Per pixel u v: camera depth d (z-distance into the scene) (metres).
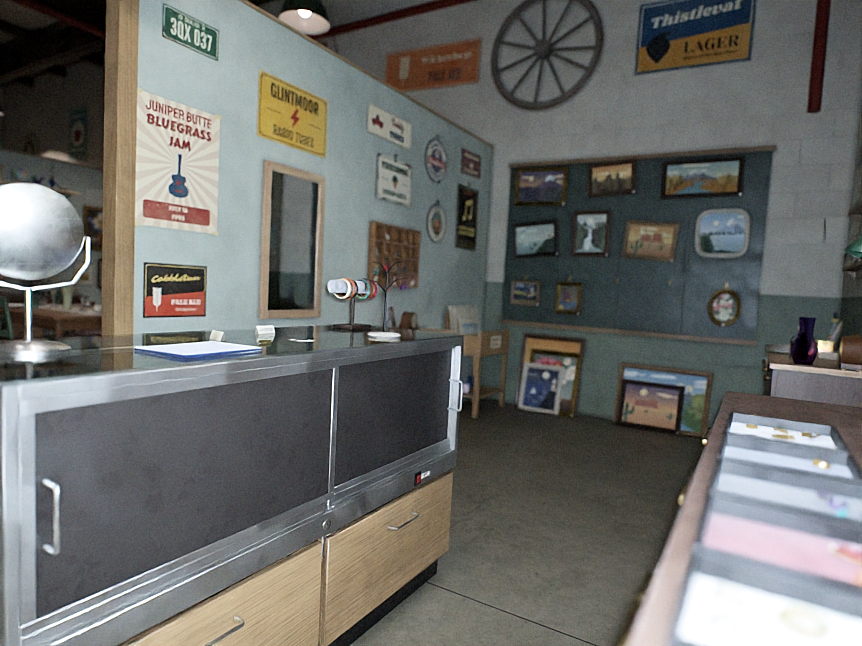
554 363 5.229
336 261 3.685
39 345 1.103
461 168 5.048
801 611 0.406
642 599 0.570
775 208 4.343
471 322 5.216
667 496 3.164
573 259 5.176
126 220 2.448
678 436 4.569
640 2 4.805
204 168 2.766
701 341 4.651
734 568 0.448
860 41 4.027
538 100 5.314
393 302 4.298
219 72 2.795
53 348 1.111
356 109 3.729
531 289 5.392
